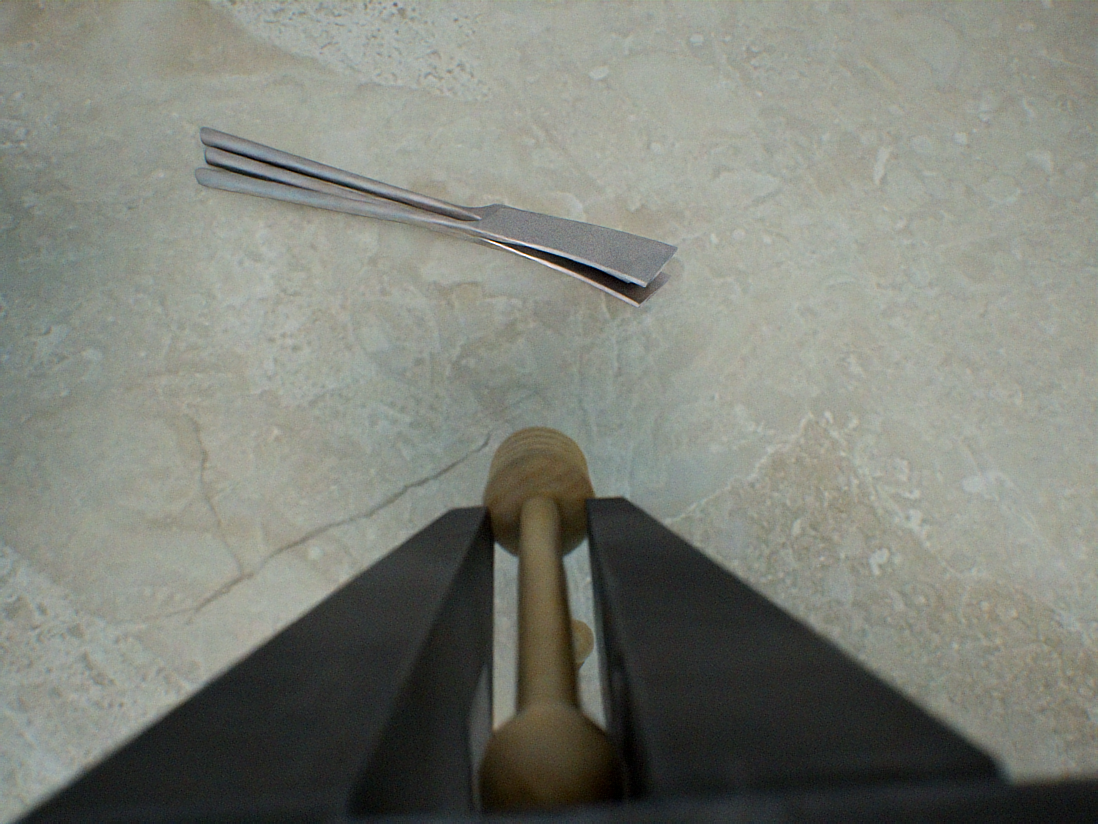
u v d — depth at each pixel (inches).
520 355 14.79
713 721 2.02
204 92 16.27
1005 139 16.45
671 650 2.53
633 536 4.21
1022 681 13.35
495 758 2.56
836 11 17.29
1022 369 14.98
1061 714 13.21
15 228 15.27
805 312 15.20
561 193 15.81
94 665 13.03
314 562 13.60
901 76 16.84
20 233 15.25
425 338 14.84
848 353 14.98
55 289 14.93
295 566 13.58
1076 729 13.15
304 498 13.92
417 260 15.30
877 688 2.16
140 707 12.87
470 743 3.68
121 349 14.62
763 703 2.11
